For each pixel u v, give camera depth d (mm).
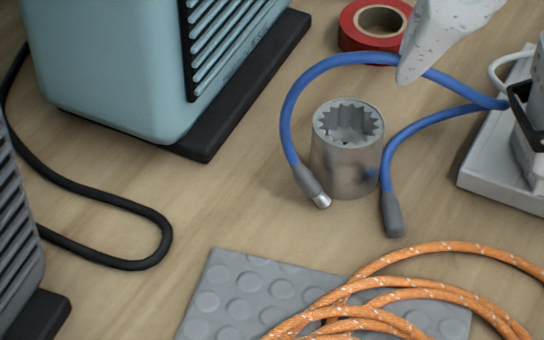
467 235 575
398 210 573
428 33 454
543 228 579
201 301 537
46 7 555
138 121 591
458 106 626
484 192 591
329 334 505
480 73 680
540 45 516
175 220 585
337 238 574
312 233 577
